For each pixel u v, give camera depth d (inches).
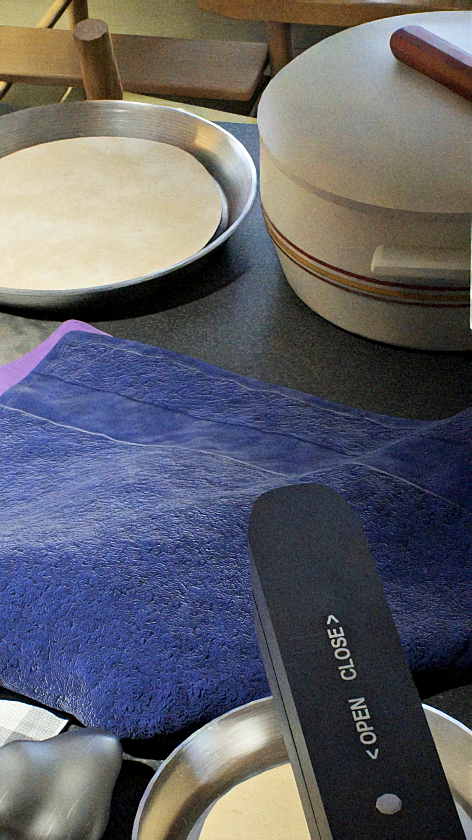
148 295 40.91
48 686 31.34
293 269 39.54
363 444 36.14
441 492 33.91
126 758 31.12
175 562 32.01
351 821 20.53
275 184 38.75
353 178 36.98
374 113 38.17
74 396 37.90
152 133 45.57
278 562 23.71
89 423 37.16
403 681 22.05
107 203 43.12
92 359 38.72
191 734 30.84
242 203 42.66
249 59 95.32
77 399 37.81
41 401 37.70
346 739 21.43
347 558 23.69
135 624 31.17
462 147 37.14
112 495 34.09
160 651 30.93
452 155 37.01
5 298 40.51
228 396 37.59
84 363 38.66
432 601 32.69
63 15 123.34
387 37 40.73
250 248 42.29
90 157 44.60
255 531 24.17
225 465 35.26
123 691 30.69
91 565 31.78
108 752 29.87
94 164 44.36
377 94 38.71
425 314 37.94
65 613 31.40
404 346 38.89
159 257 41.40
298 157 37.82
